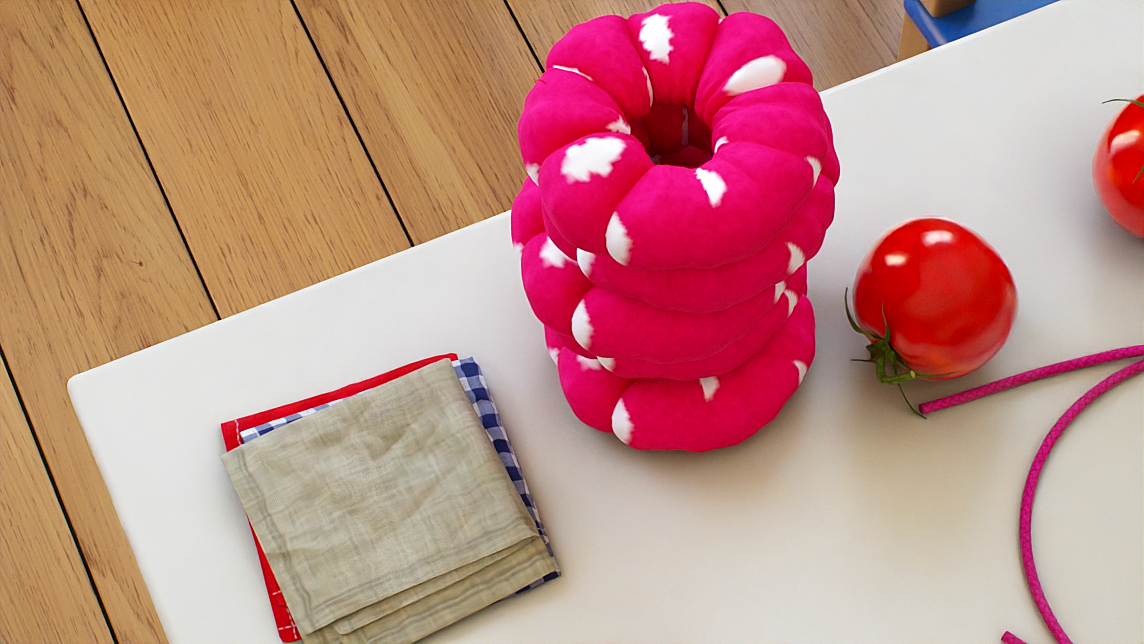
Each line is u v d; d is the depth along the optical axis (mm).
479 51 1886
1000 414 1118
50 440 1730
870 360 1122
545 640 1066
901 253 1085
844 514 1095
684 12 991
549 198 961
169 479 1102
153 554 1085
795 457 1108
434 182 1831
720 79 979
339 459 1092
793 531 1091
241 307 1780
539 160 969
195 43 1888
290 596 1066
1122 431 1115
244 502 1087
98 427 1114
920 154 1183
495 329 1138
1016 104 1197
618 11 1904
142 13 1901
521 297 1146
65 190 1826
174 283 1789
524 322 1140
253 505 1085
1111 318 1142
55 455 1724
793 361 1098
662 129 1020
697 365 1061
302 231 1810
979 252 1084
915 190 1174
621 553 1086
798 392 1123
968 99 1198
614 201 956
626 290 996
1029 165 1181
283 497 1084
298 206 1820
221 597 1075
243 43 1888
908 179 1177
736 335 1028
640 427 1086
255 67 1878
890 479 1103
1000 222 1166
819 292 1148
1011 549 1087
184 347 1133
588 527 1091
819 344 1135
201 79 1872
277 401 1120
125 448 1109
